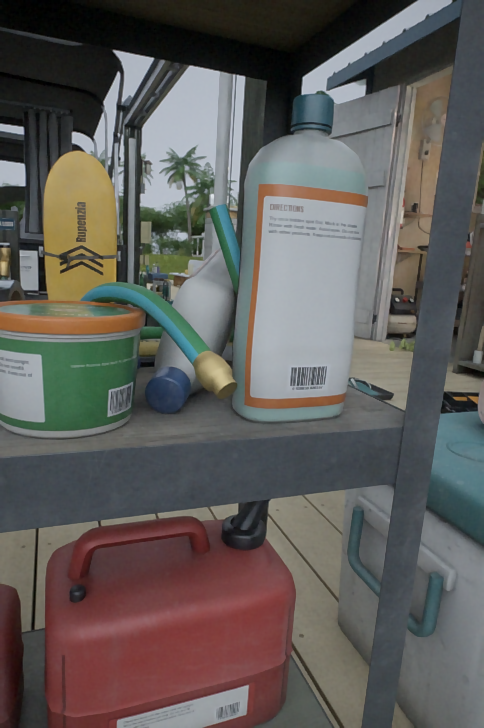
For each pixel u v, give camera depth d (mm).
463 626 592
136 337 362
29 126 4344
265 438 364
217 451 353
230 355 624
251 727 568
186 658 512
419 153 4454
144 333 624
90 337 323
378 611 444
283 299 372
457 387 2723
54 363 320
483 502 559
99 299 415
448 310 395
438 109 4243
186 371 419
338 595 954
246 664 542
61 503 321
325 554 1086
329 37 561
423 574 654
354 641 824
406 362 3352
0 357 327
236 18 562
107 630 478
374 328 4231
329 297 386
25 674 630
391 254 4098
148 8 551
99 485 327
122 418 365
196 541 573
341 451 391
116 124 4054
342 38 536
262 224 362
